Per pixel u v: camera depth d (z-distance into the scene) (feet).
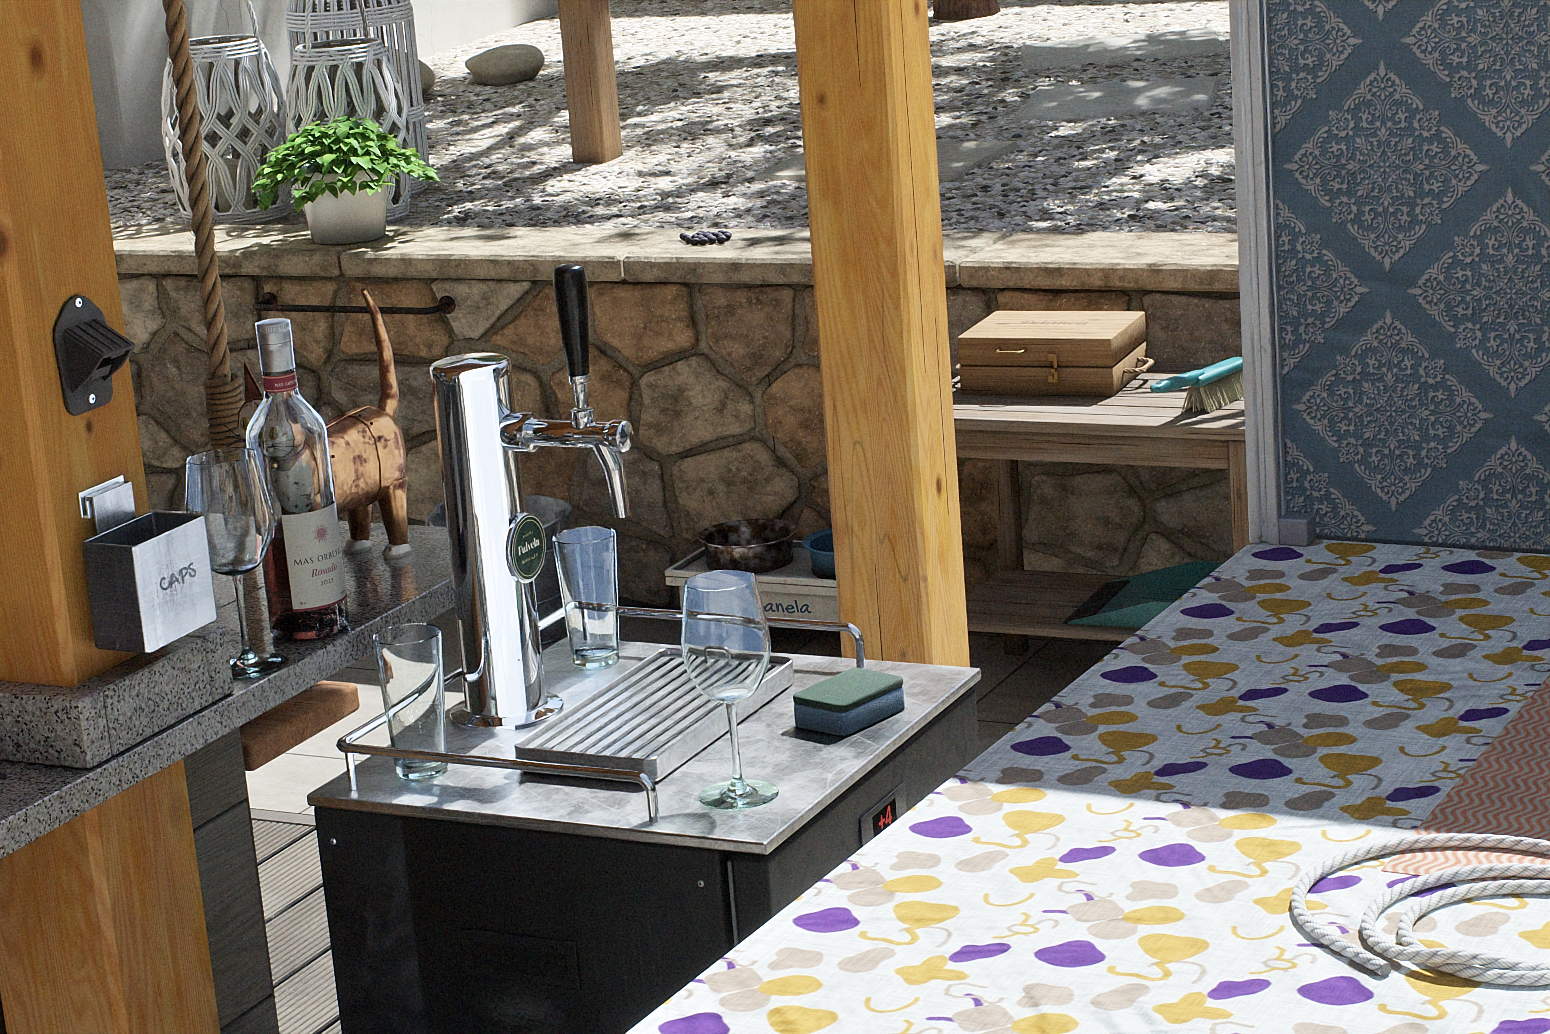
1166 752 8.150
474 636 9.700
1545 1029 6.379
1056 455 16.820
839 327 13.717
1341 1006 6.562
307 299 20.675
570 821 8.887
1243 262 9.717
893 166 13.394
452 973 9.235
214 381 11.756
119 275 21.357
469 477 9.553
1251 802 7.752
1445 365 9.592
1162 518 18.359
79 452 8.558
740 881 8.691
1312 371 9.808
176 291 21.114
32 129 8.317
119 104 25.412
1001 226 19.908
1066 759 8.158
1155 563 18.447
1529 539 9.612
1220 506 18.170
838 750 9.293
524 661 9.735
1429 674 8.590
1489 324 9.489
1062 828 7.681
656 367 19.647
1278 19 9.550
